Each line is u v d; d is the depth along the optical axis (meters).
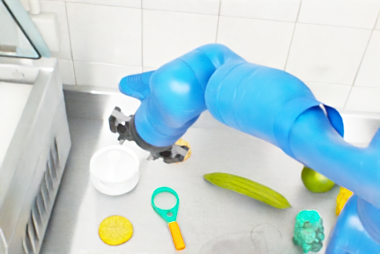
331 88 1.198
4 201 0.803
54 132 1.048
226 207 1.141
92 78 1.226
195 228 1.102
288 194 1.174
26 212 0.914
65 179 1.166
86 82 1.236
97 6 1.082
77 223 1.093
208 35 1.115
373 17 1.056
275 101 0.470
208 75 0.600
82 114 1.282
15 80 1.031
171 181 1.179
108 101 1.244
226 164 1.220
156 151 0.805
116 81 1.228
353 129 1.255
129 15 1.093
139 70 1.199
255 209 1.142
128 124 0.827
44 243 1.058
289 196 1.170
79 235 1.075
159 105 0.616
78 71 1.214
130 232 1.076
